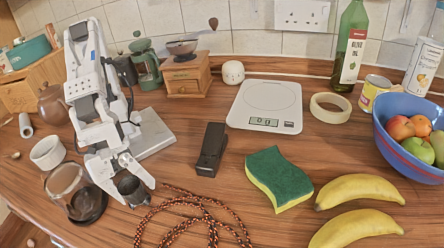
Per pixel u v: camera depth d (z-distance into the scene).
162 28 0.603
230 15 0.533
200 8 0.536
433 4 0.329
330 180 0.314
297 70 0.587
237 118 0.432
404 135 0.297
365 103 0.430
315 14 0.445
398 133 0.304
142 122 0.466
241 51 0.603
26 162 0.429
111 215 0.305
